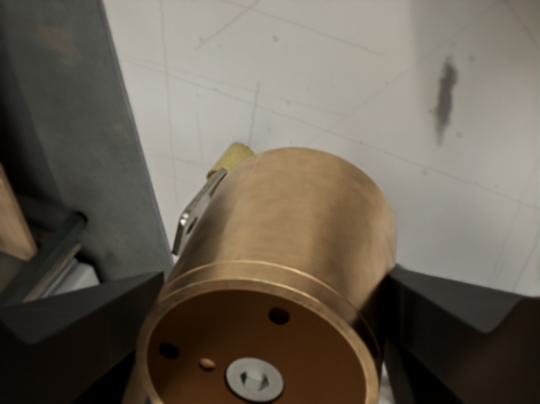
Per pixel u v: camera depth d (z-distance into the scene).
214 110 0.218
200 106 0.220
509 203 0.191
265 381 0.110
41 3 1.498
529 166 0.180
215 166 0.216
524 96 0.168
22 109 1.775
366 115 0.194
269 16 0.187
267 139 0.216
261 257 0.103
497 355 0.074
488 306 0.092
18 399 0.074
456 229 0.205
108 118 1.645
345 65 0.186
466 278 0.216
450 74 0.174
